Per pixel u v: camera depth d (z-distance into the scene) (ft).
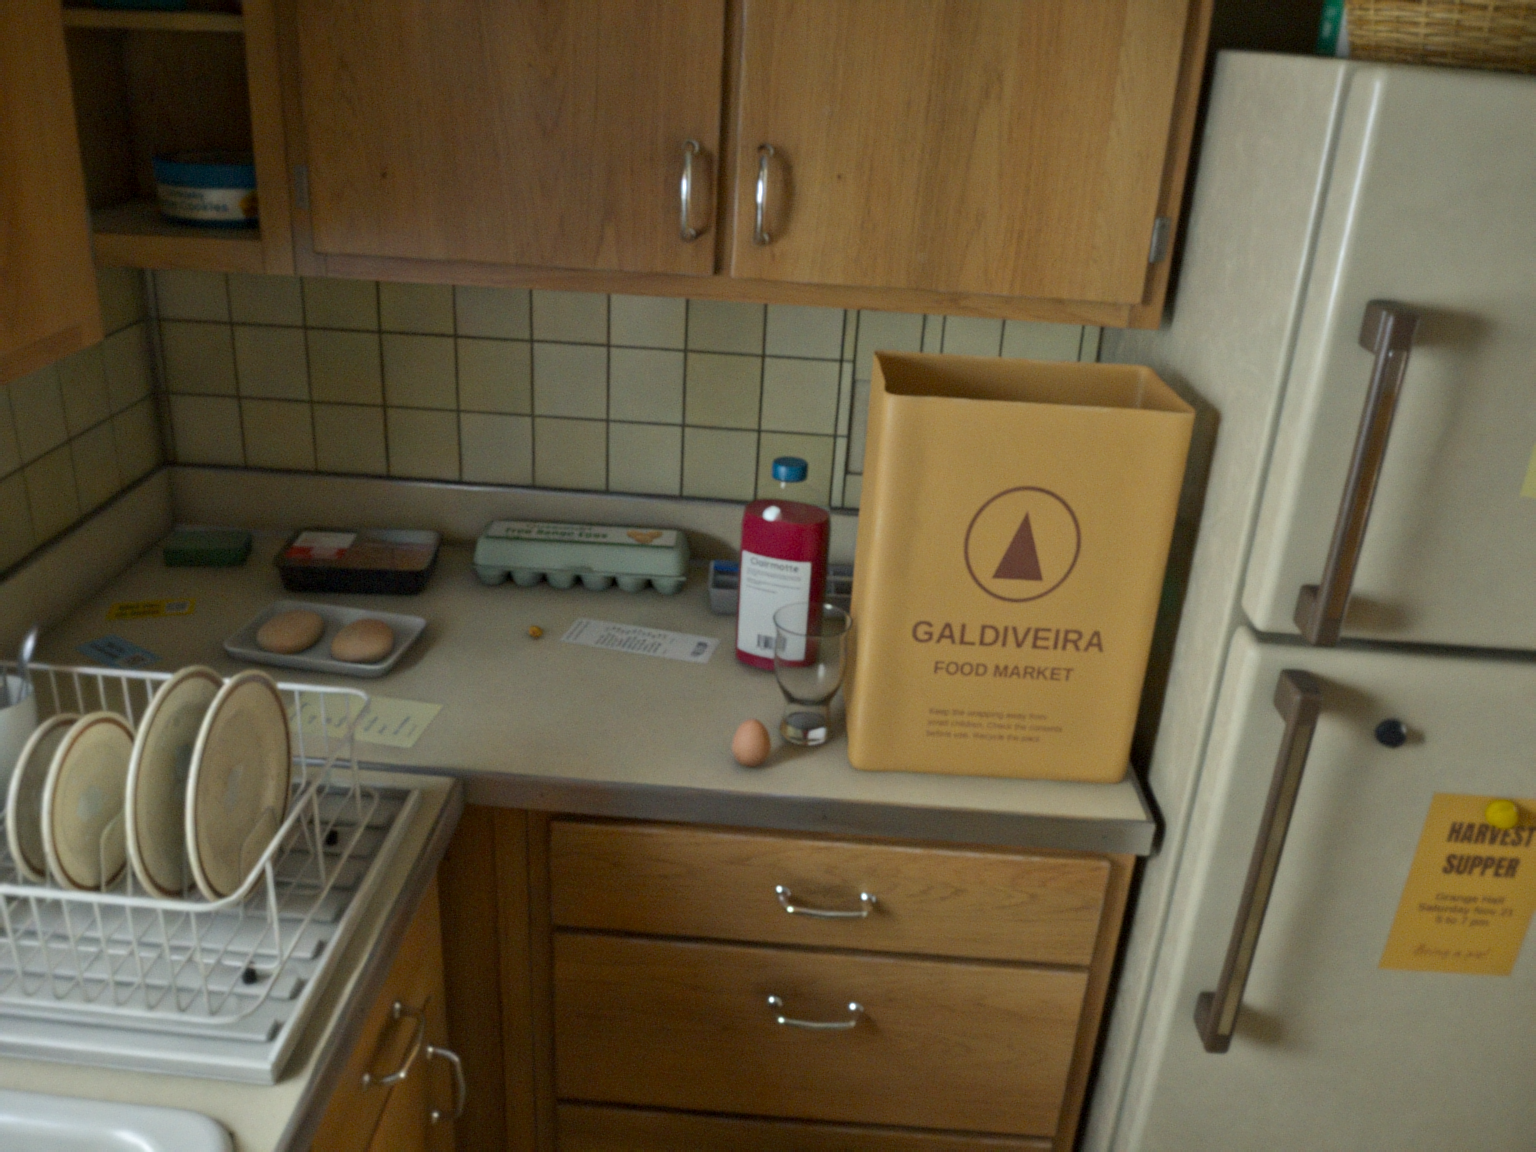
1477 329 3.446
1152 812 4.742
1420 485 3.630
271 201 4.886
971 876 4.714
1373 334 3.373
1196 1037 4.467
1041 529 4.348
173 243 4.972
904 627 4.506
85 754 3.608
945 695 4.609
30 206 3.450
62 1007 3.272
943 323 5.914
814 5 4.461
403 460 6.322
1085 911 4.749
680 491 6.312
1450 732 3.937
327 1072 3.319
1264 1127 4.619
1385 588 3.760
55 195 3.562
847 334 5.953
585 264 4.867
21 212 3.411
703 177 4.716
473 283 4.973
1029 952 4.838
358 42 4.590
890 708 4.634
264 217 4.912
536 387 6.137
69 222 3.644
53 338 3.702
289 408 6.247
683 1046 5.118
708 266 4.845
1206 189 4.593
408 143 4.723
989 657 4.545
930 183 4.679
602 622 5.759
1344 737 3.964
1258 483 3.912
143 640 5.369
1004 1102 5.145
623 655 5.482
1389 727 3.916
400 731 4.817
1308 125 3.641
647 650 5.532
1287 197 3.778
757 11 4.479
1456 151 3.268
